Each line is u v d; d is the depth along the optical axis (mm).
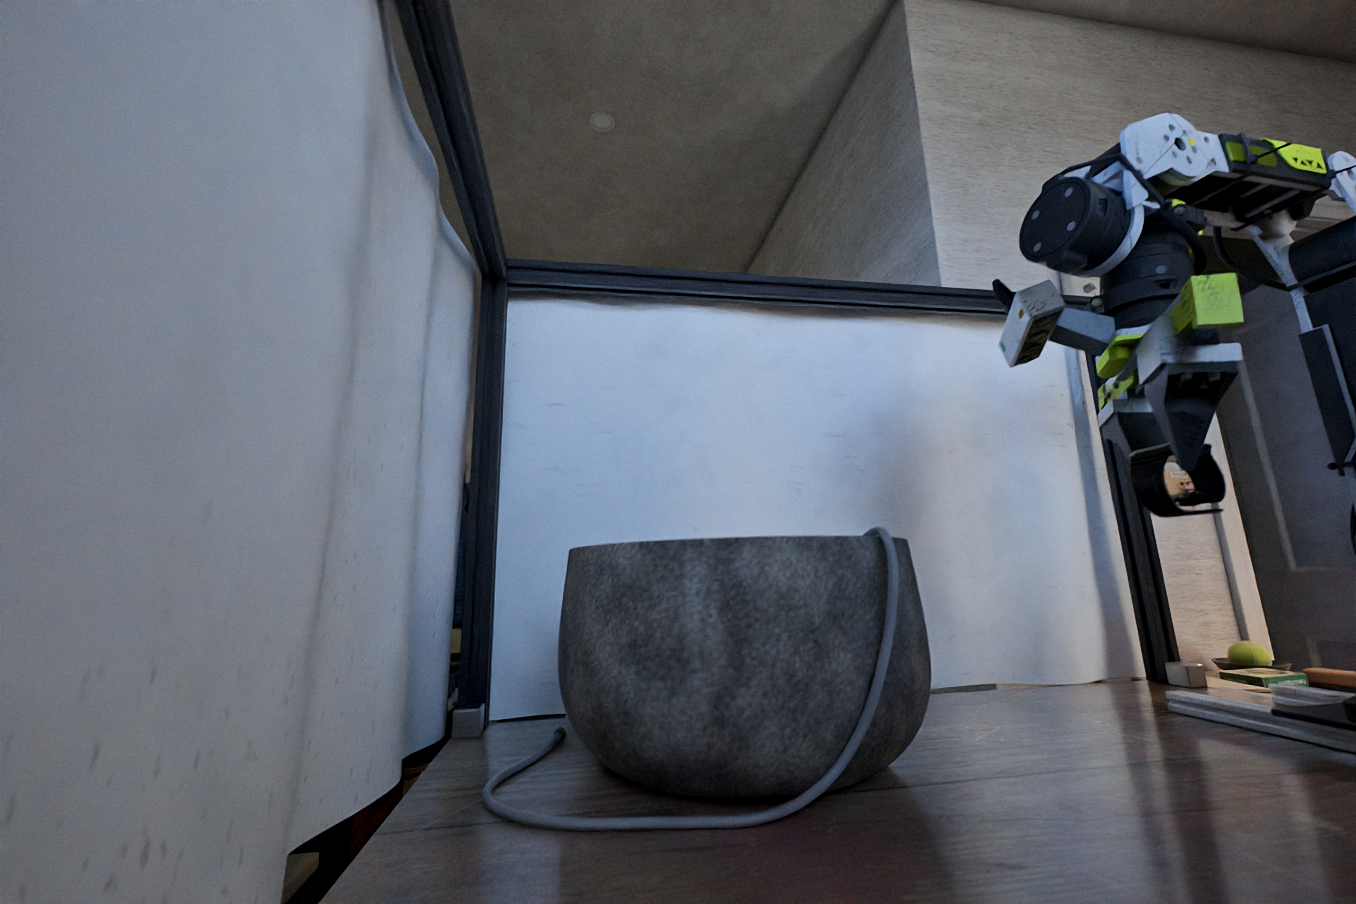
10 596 157
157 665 200
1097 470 894
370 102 376
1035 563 826
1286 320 2007
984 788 422
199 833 218
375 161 413
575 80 1872
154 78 203
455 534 650
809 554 401
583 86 1895
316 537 301
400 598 478
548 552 721
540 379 763
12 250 158
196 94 222
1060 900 278
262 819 256
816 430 822
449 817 394
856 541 419
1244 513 2137
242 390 245
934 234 1441
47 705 166
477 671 634
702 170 2303
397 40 1718
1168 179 437
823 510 793
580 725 439
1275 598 2026
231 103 242
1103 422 474
